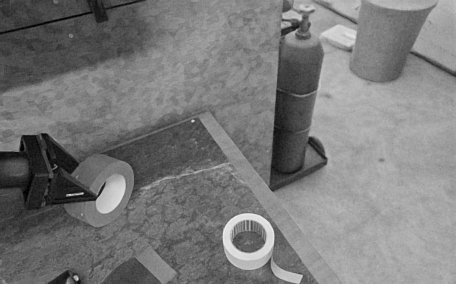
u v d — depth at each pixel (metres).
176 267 0.560
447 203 1.650
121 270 0.537
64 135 0.702
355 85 2.385
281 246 0.581
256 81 0.886
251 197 0.658
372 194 1.705
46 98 0.630
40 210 0.653
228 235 0.557
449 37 2.342
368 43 2.232
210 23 0.701
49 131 0.678
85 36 0.592
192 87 0.790
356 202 1.674
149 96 0.746
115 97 0.704
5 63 0.556
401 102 2.229
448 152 1.892
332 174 1.809
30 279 0.554
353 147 1.948
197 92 0.808
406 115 2.133
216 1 0.675
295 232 0.601
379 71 2.332
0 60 0.549
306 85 1.241
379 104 2.222
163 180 0.697
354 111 2.180
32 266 0.571
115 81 0.679
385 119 2.113
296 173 1.656
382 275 1.407
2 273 0.564
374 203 1.666
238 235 0.599
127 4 0.594
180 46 0.702
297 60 1.166
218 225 0.615
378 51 2.220
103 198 0.636
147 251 0.561
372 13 2.085
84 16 0.569
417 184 1.740
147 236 0.604
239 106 0.917
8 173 0.438
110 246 0.592
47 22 0.552
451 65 2.406
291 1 1.110
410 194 1.696
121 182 0.632
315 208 1.658
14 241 0.606
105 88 0.678
